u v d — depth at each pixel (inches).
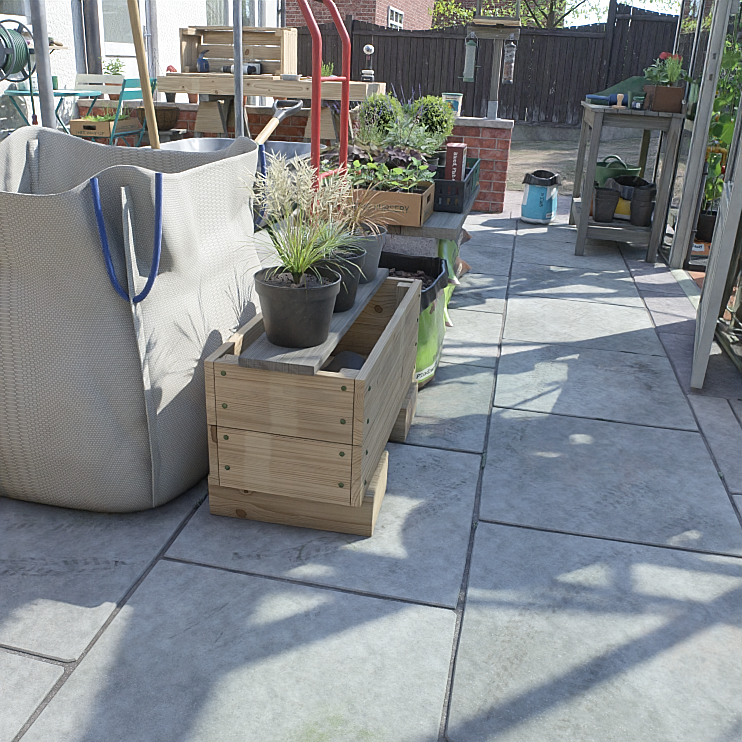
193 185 60.64
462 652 48.98
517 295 128.04
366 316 81.18
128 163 80.41
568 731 43.18
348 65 88.48
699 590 55.80
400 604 53.23
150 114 77.14
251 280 74.60
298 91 175.13
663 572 57.76
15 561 55.57
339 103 190.13
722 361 102.27
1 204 53.10
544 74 418.65
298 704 44.37
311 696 45.00
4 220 53.79
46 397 57.06
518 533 62.05
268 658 47.77
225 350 57.73
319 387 54.42
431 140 115.10
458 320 113.88
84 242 53.00
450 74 429.25
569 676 47.28
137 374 56.72
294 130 204.24
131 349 56.27
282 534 60.58
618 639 50.60
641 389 91.74
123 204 52.56
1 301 56.01
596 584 56.13
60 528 59.83
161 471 60.50
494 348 103.10
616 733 43.12
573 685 46.57
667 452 76.55
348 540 60.21
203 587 53.99
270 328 56.48
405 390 76.48
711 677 47.47
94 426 57.24
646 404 87.58
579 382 92.98
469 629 51.07
